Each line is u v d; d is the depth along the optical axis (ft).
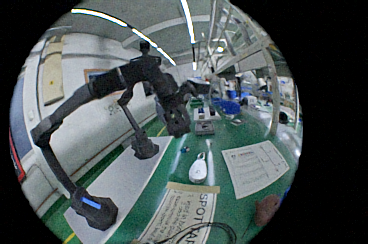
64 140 3.423
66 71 3.063
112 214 0.834
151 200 0.671
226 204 0.397
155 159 2.001
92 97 0.441
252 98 2.168
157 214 0.523
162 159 1.211
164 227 0.399
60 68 2.371
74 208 0.671
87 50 3.976
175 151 1.304
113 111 7.028
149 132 9.617
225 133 1.313
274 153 0.406
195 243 0.198
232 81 15.581
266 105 1.647
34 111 1.303
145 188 0.817
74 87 3.894
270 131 0.704
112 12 2.015
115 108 7.225
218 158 0.904
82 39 3.083
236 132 1.212
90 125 5.150
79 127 4.410
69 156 3.577
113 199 1.137
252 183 0.395
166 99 0.603
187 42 9.513
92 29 3.005
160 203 0.623
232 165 0.714
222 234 0.172
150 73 0.427
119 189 1.348
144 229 0.398
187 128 0.540
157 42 9.138
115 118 7.203
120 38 6.271
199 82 0.535
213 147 1.117
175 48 11.700
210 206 0.453
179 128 0.530
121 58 7.539
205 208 0.456
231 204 0.370
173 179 0.854
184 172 0.901
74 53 3.088
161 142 2.660
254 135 0.921
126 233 0.354
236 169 0.643
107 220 0.718
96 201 0.843
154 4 2.038
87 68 4.488
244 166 0.612
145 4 1.951
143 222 0.463
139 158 2.120
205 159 0.973
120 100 1.905
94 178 4.434
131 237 0.320
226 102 2.500
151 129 10.317
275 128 0.567
